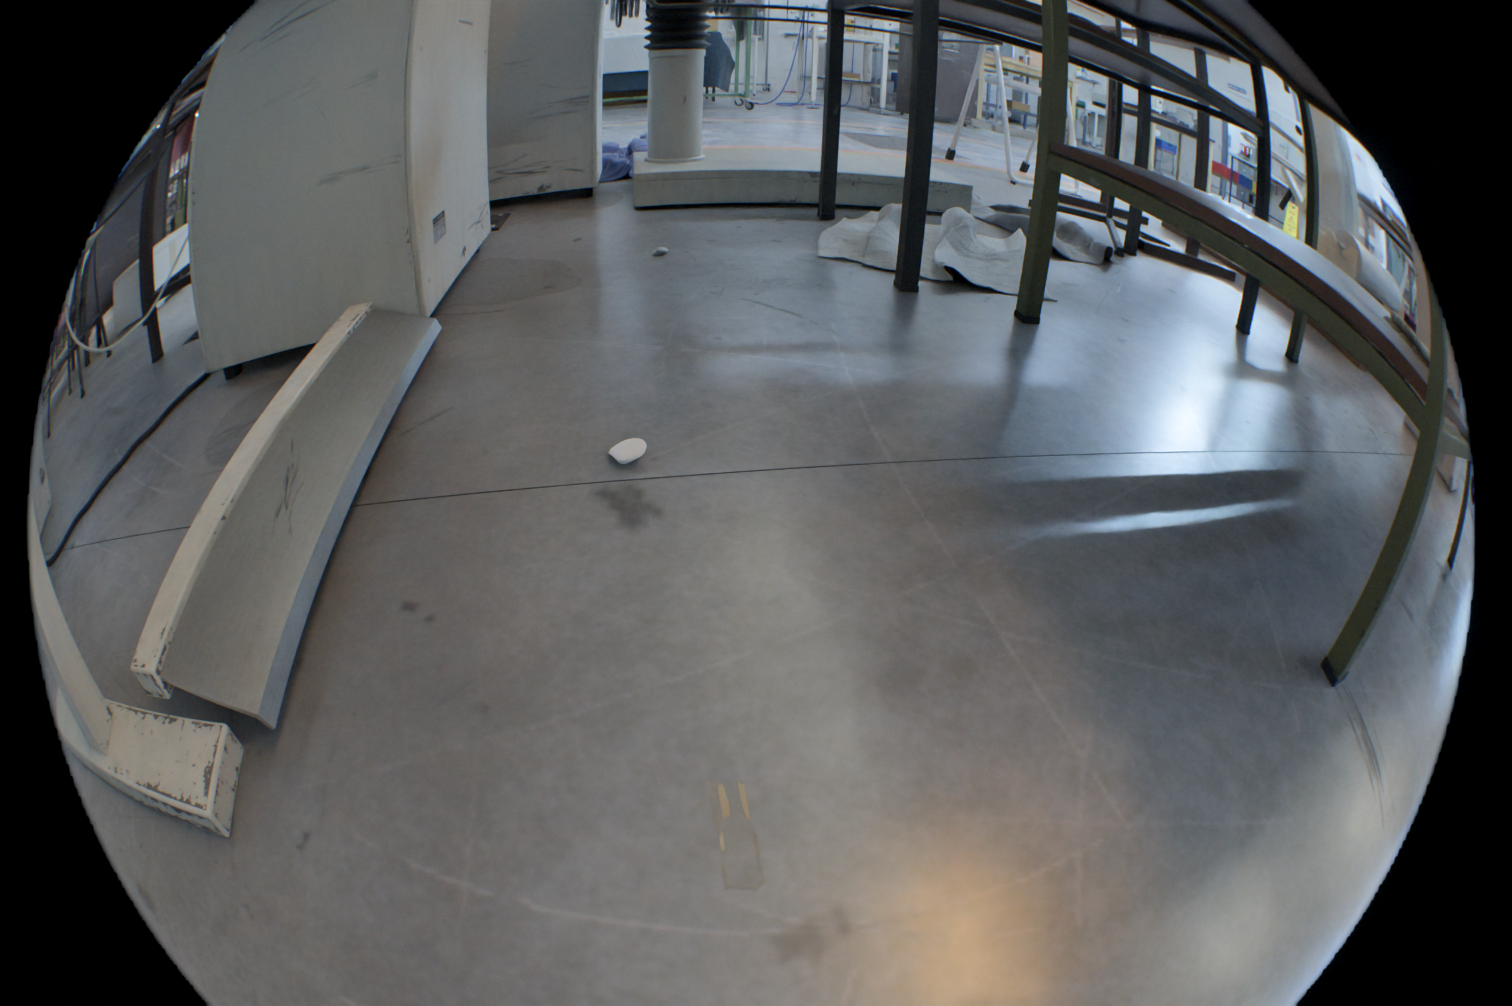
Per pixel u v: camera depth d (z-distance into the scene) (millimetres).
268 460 504
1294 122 4901
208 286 680
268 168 608
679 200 1408
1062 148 740
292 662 385
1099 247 1340
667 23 1221
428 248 805
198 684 315
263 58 463
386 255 757
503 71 1278
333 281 755
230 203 613
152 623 319
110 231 1034
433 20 605
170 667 307
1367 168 3239
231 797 300
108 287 1240
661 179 1369
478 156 1037
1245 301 1098
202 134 496
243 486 464
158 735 293
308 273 735
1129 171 617
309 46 498
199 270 656
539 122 1396
